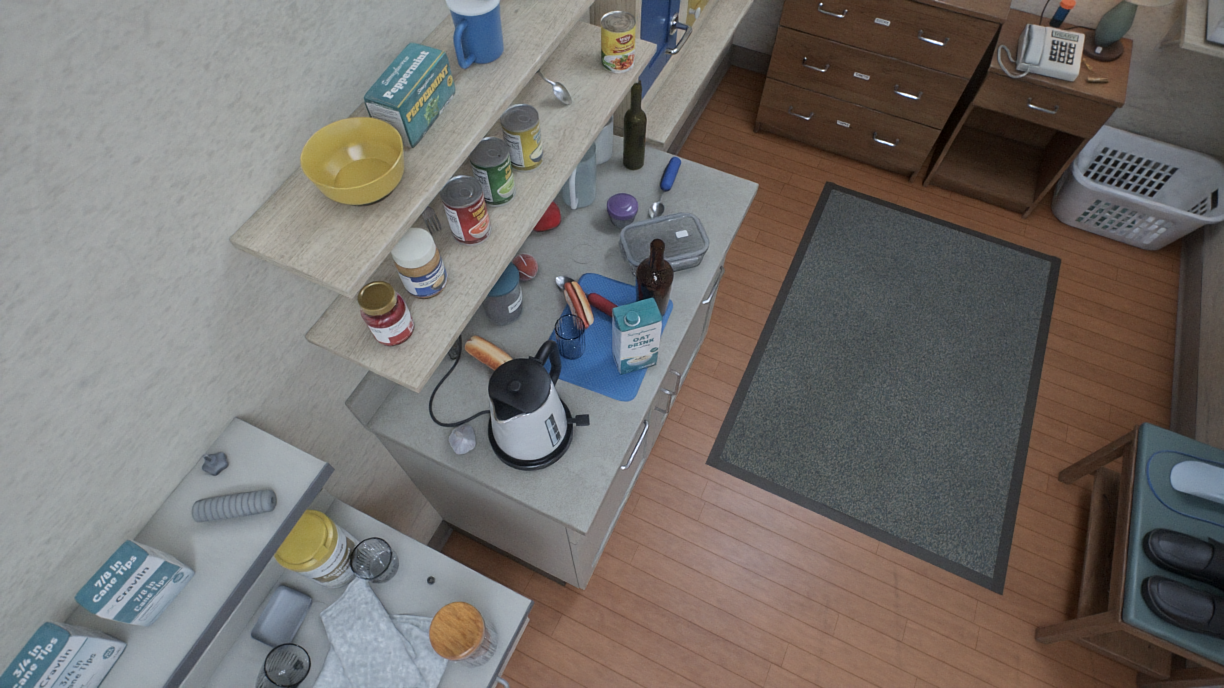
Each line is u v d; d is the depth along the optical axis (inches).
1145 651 74.92
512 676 78.70
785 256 109.99
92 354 31.75
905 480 90.71
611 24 56.43
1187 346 99.46
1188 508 71.48
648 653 79.99
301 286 43.39
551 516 52.74
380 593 52.66
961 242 111.39
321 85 38.43
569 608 82.51
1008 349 101.08
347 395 53.27
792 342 101.57
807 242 111.25
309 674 49.77
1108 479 84.96
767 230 112.74
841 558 85.65
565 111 56.71
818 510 88.68
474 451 55.30
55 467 32.24
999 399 96.87
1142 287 107.11
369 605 51.12
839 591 83.62
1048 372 99.30
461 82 42.91
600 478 54.18
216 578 37.33
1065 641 80.81
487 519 69.32
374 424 56.48
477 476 54.23
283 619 51.53
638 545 86.38
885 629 81.42
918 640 80.81
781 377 98.55
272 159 37.21
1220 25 82.46
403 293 47.28
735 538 86.88
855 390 97.52
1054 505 89.21
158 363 35.42
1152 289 106.92
